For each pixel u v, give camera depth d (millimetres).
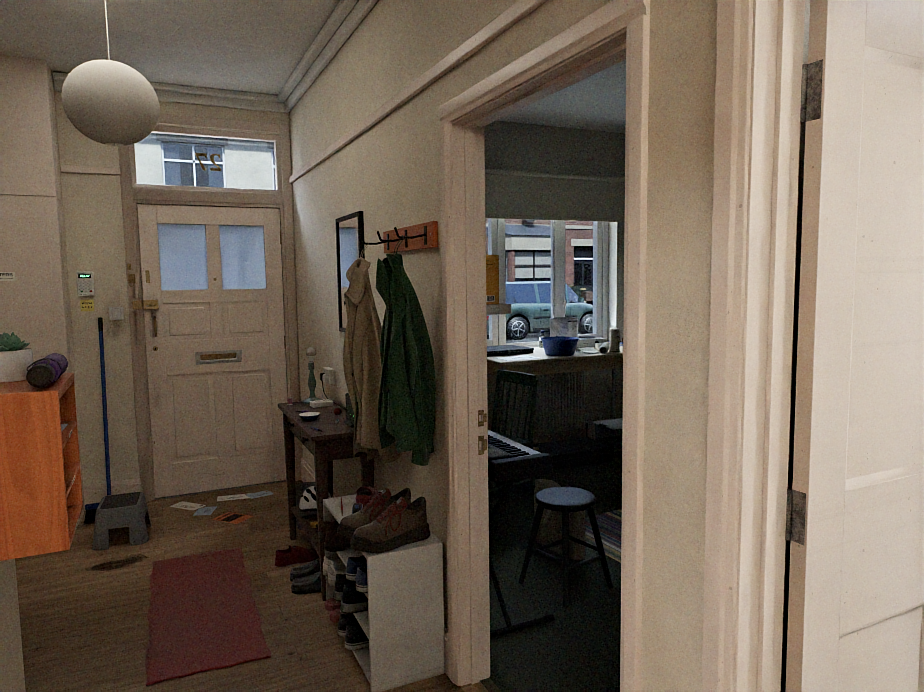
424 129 2484
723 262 1196
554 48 1646
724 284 1197
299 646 2741
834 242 1201
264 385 4878
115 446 4472
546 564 3491
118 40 3568
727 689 1254
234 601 3122
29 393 1265
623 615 1528
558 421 5879
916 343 1357
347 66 3363
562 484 4832
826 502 1252
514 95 1918
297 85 4301
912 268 1330
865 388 1295
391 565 2408
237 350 4769
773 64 1153
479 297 2359
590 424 6140
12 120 3819
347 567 2530
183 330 4612
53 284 3970
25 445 1270
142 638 2820
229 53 3791
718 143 1192
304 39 3584
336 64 3549
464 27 2133
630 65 1395
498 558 3573
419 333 2464
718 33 1179
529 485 4732
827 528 1260
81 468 4374
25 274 3902
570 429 5940
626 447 1475
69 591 3260
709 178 1237
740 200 1164
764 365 1206
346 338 2822
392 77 2769
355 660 2635
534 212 5689
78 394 4353
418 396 2442
